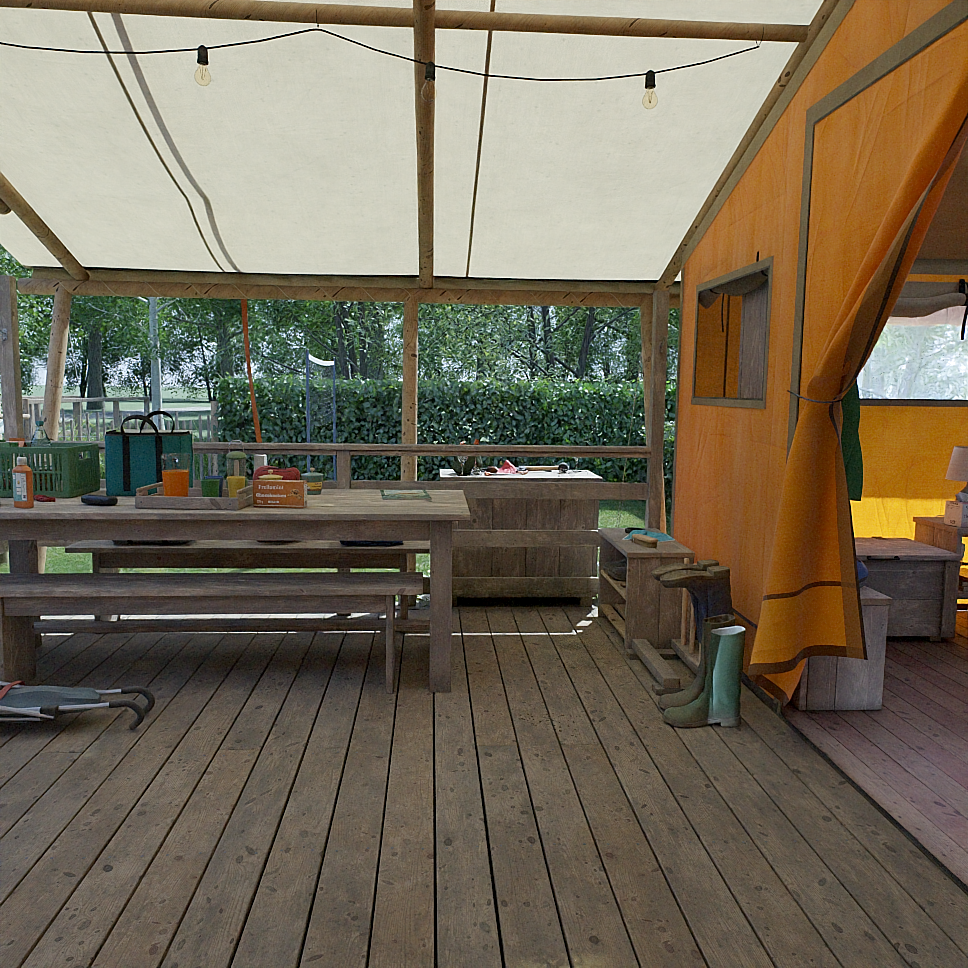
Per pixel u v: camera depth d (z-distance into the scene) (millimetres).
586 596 4747
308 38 3193
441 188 4202
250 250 4697
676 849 2260
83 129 3668
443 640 3370
